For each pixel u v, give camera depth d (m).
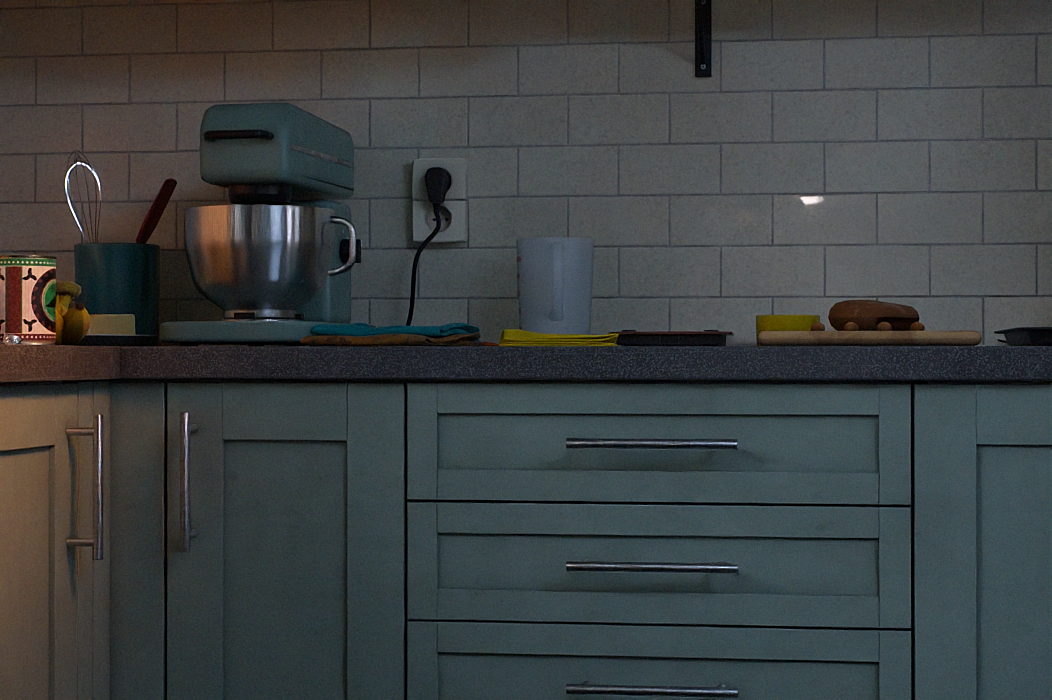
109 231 3.176
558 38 3.074
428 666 2.495
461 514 2.490
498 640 2.482
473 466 2.496
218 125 2.771
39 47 3.195
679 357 2.432
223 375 2.515
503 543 2.490
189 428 2.501
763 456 2.444
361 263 3.117
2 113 3.204
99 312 2.987
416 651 2.497
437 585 2.497
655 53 3.053
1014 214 2.973
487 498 2.486
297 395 2.522
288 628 2.529
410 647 2.498
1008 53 2.976
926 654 2.407
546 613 2.474
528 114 3.080
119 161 3.175
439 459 2.503
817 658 2.425
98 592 2.514
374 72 3.116
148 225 2.994
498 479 2.484
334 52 3.125
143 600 2.549
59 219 3.189
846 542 2.429
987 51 2.981
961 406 2.403
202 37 3.156
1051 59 2.967
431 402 2.496
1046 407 2.388
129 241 3.171
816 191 3.016
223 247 2.739
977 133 2.982
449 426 2.501
